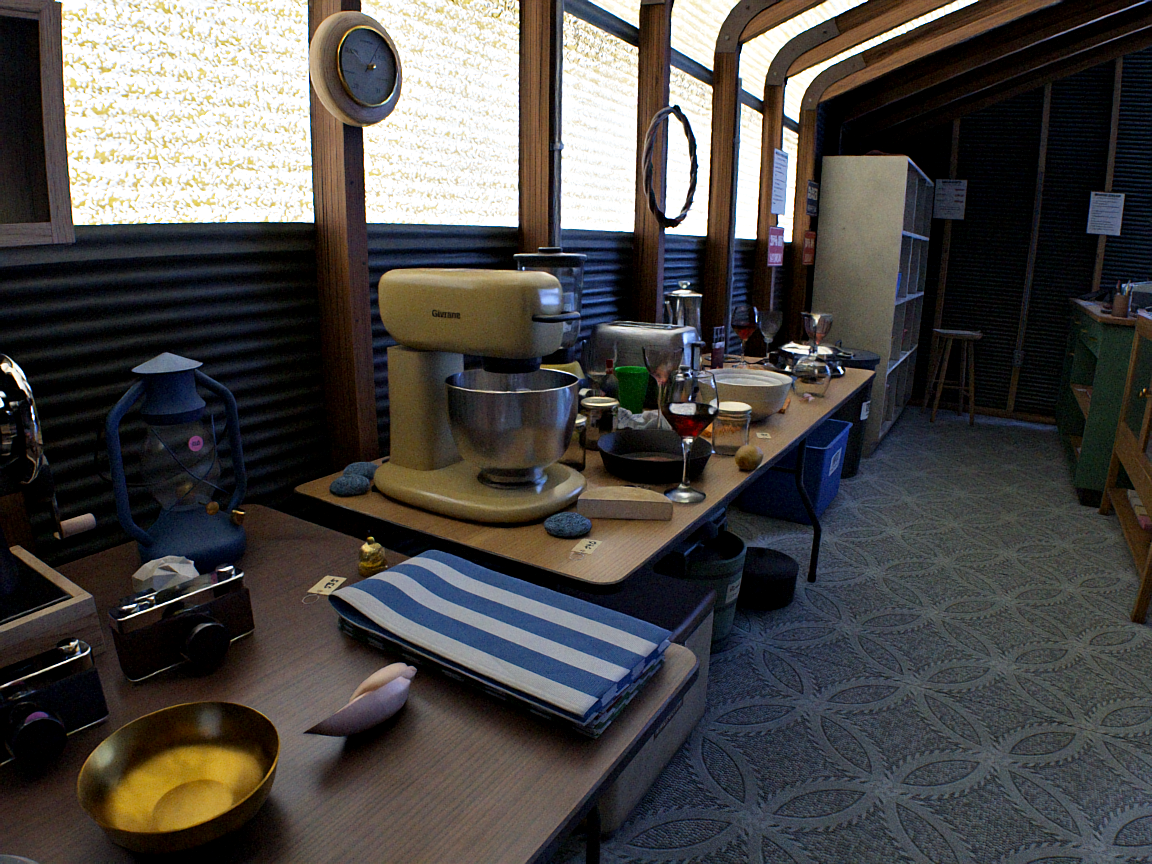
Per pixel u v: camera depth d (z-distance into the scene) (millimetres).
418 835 463
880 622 2173
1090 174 4347
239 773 493
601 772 530
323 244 1211
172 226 998
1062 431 4087
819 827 1370
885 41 3214
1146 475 2305
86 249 896
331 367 1273
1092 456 3110
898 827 1359
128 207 934
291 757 532
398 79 1161
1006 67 3897
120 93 889
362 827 467
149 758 487
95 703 541
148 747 490
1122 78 4080
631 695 623
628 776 1359
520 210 1697
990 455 3996
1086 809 1360
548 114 1595
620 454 1326
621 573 864
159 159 961
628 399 1636
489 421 973
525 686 583
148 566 728
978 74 3991
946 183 4780
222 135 1036
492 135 1576
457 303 996
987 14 2944
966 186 4715
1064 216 4497
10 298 821
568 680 592
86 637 637
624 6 1959
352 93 1075
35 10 620
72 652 527
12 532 790
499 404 964
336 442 1315
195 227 1029
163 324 1014
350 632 714
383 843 454
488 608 710
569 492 1058
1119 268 4387
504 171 1643
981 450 4097
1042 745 1576
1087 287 4525
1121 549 2684
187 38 951
